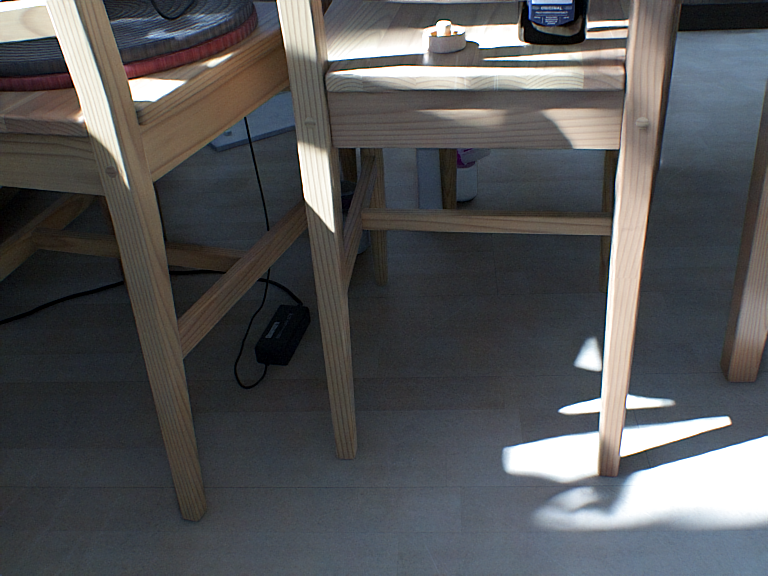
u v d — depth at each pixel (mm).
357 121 757
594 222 963
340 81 731
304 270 1322
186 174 1674
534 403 1017
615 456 889
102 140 677
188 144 774
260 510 897
